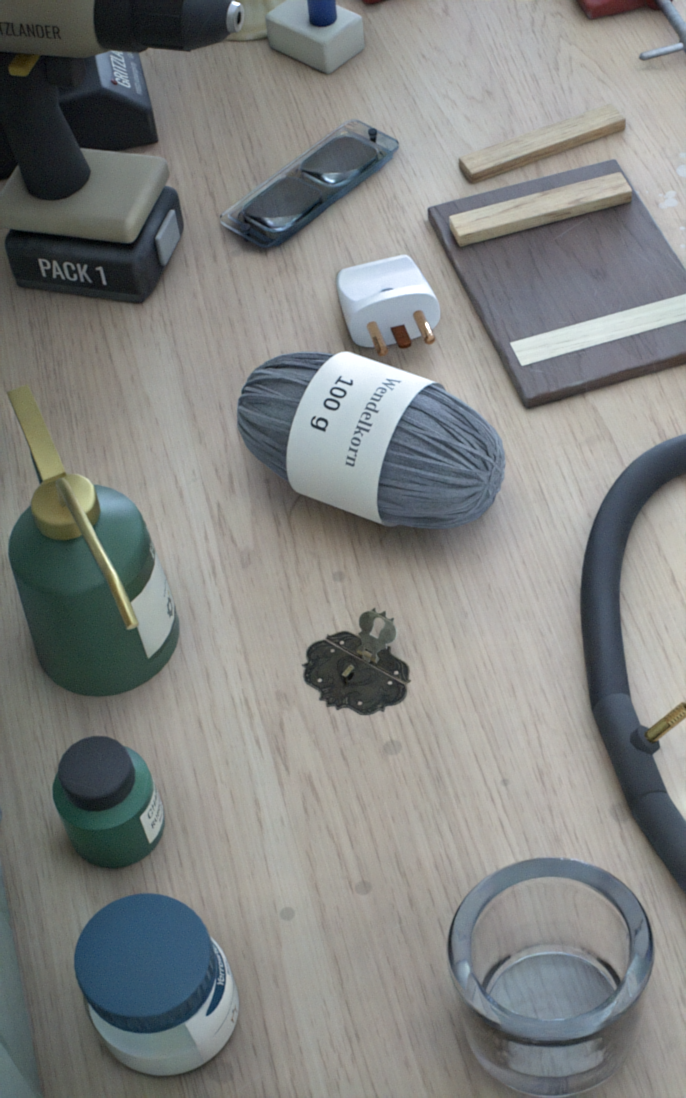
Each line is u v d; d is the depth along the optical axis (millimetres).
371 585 1036
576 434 1098
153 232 1154
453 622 1021
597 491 1073
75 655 969
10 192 1140
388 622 997
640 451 1090
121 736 981
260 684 999
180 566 1046
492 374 1127
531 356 1120
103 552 808
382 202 1220
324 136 1262
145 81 1258
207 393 1123
